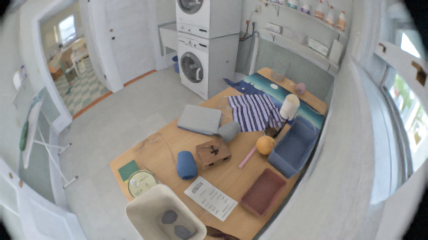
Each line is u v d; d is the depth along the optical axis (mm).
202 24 1358
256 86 842
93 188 1153
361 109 134
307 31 1092
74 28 2932
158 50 2427
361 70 240
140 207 298
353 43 492
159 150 552
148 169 496
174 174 490
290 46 1369
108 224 921
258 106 724
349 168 158
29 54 486
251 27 1602
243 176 488
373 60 222
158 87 2319
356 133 194
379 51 143
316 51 1023
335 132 414
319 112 715
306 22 1033
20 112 459
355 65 251
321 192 244
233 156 543
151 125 1792
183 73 2073
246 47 1849
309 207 246
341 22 618
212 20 1290
